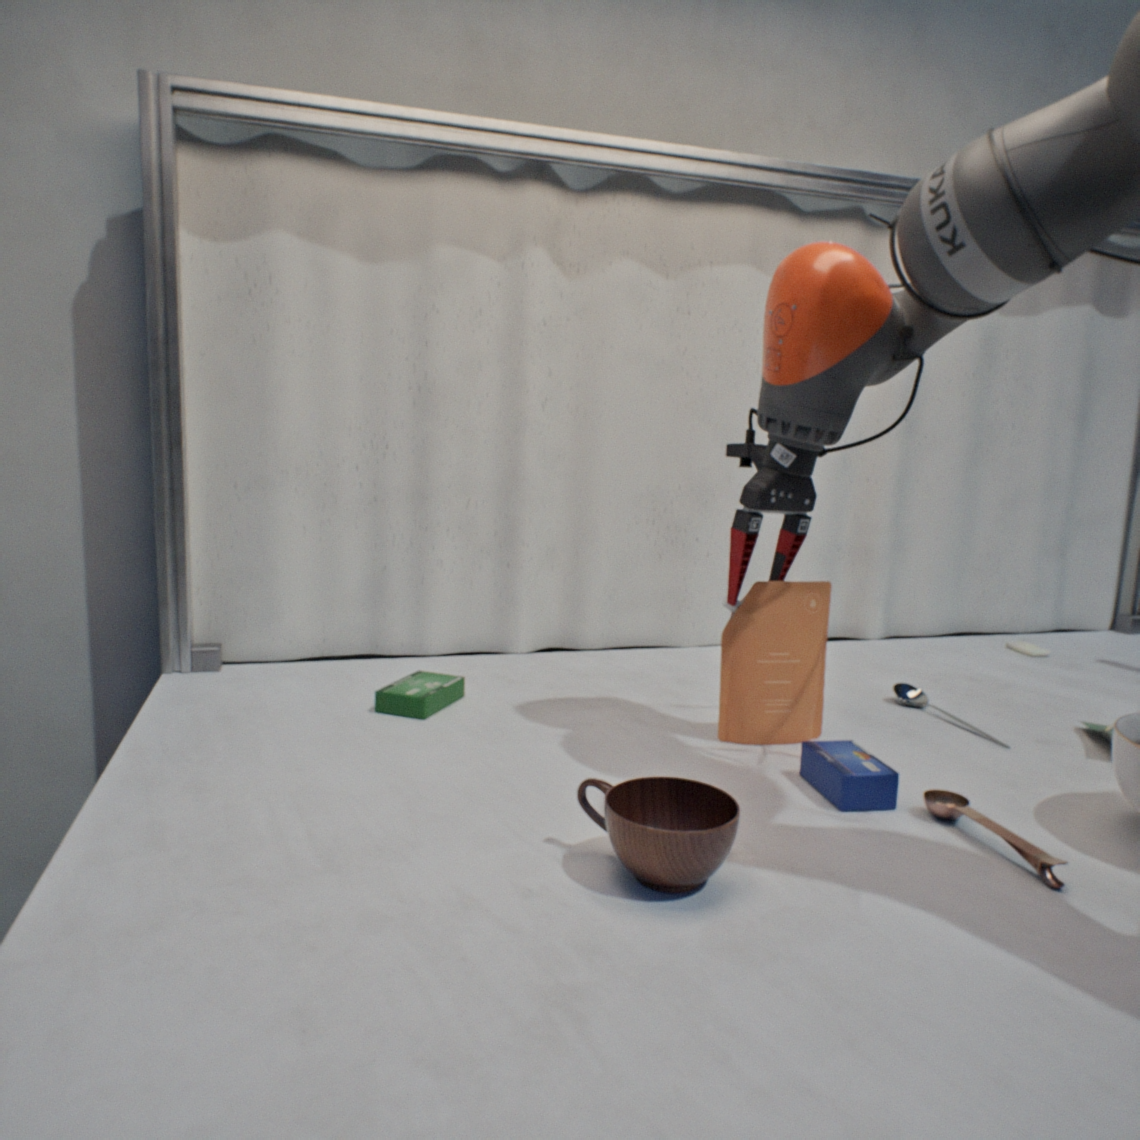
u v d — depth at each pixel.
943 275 0.764
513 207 1.359
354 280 1.318
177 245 1.194
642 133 1.446
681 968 0.602
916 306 0.915
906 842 0.807
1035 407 1.700
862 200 1.489
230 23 1.261
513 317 1.383
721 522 1.532
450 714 1.130
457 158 1.320
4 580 1.297
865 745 1.066
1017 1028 0.551
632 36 1.417
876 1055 0.523
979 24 1.578
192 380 1.272
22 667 1.322
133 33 1.231
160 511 1.231
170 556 1.252
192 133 1.221
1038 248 0.719
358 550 1.390
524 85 1.384
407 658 1.402
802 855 0.774
